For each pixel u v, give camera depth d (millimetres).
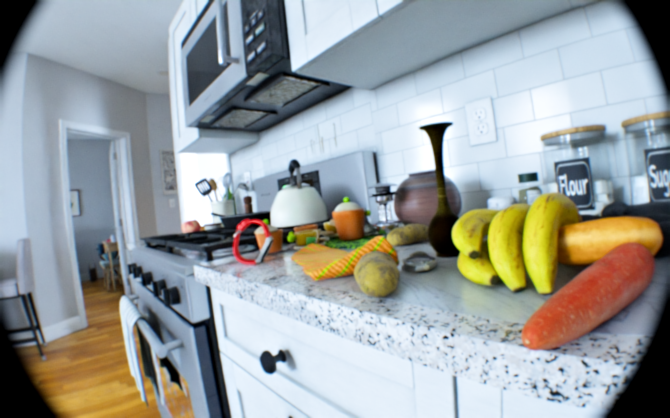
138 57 3059
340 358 335
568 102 620
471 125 788
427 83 876
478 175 790
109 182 5831
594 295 157
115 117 3483
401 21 622
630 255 184
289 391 426
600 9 541
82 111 3053
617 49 532
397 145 972
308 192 992
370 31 653
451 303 253
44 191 2590
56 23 2164
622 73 533
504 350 176
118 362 2031
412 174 700
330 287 345
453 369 203
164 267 746
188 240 955
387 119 992
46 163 2630
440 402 243
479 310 230
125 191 3600
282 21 820
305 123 1312
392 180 997
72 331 2646
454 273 340
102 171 5757
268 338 473
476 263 284
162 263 751
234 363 572
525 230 257
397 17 605
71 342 2400
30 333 2276
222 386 626
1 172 2255
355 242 645
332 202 1120
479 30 681
